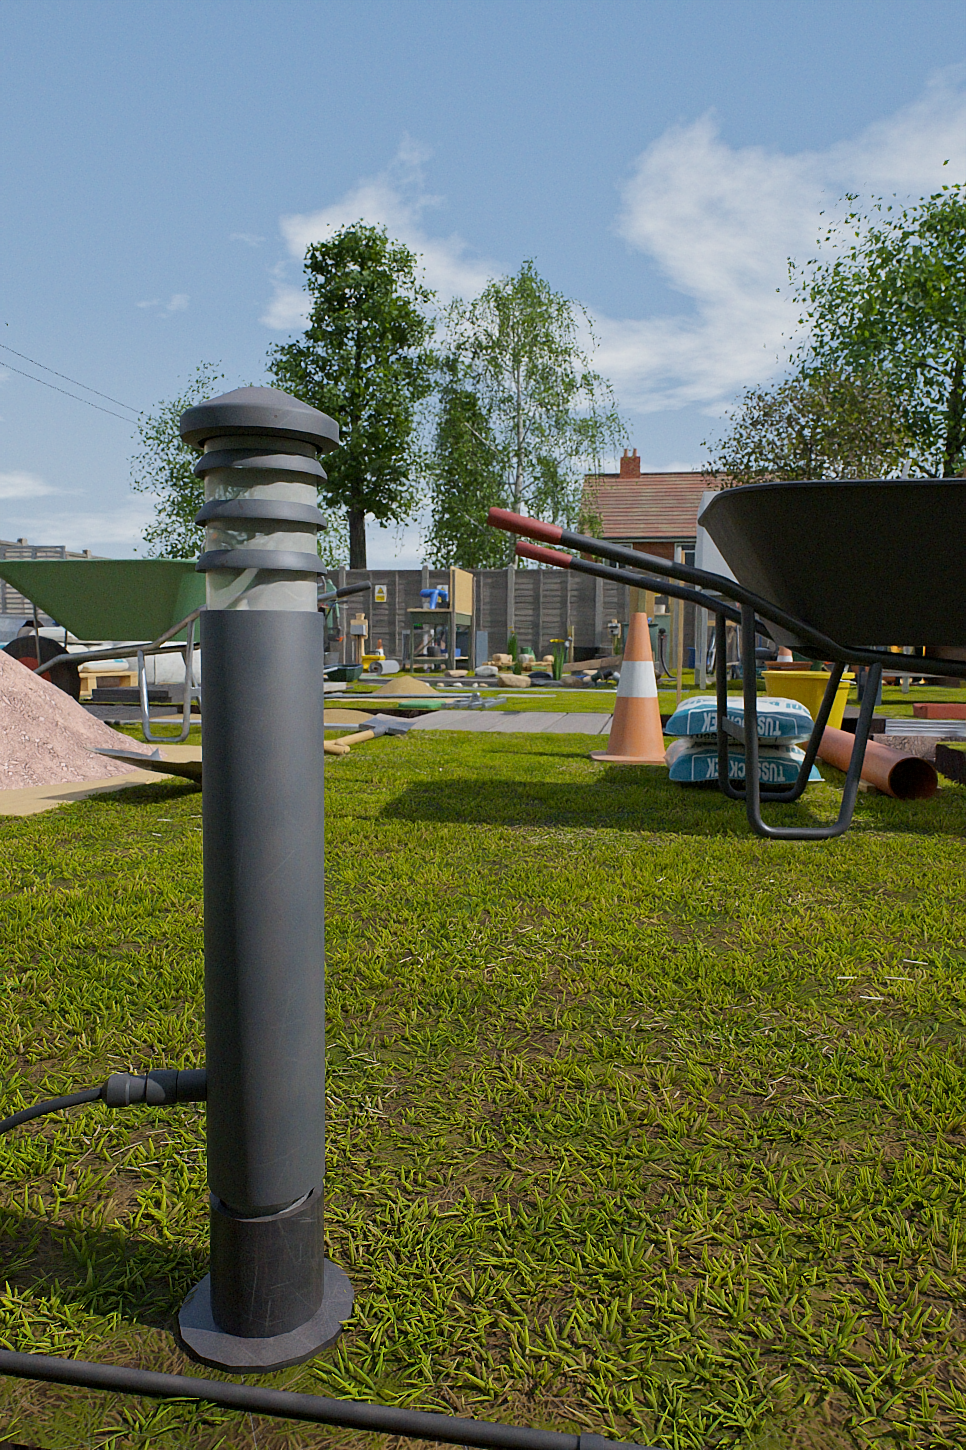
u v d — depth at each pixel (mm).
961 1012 930
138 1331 495
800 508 1691
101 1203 597
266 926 465
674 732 2390
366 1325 498
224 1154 477
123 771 2571
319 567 470
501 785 2452
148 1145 677
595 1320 502
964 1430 436
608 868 1543
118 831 1787
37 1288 519
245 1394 444
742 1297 525
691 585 17564
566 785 2465
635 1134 699
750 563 1868
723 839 1788
